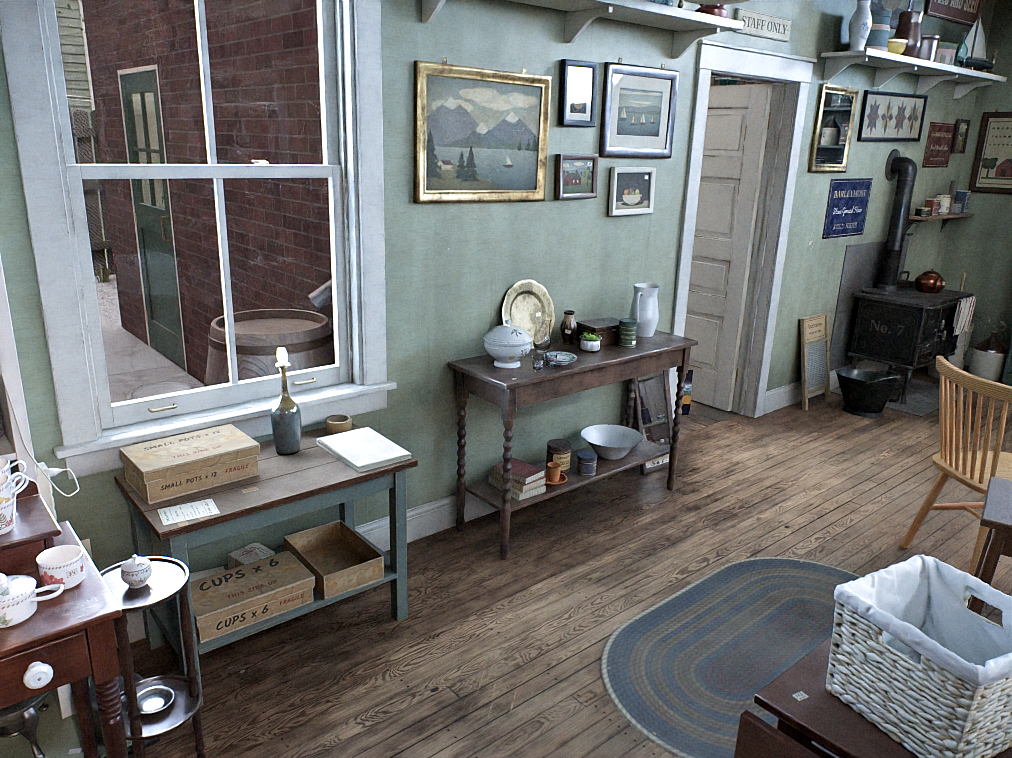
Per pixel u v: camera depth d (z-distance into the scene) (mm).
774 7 4028
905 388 5211
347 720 2279
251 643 2608
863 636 1294
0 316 1874
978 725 1165
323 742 2194
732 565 3179
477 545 3282
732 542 3375
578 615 2820
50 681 1488
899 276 5612
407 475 3207
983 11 5661
